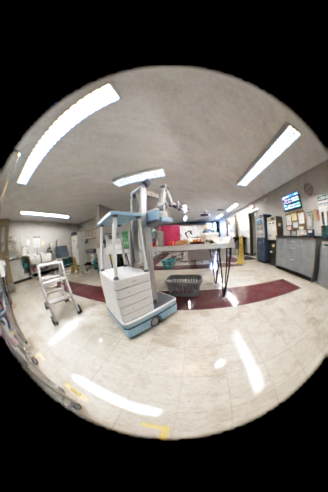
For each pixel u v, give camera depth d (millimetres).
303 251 1281
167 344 809
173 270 3454
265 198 2872
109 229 4173
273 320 756
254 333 710
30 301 919
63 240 4444
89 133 670
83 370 361
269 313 892
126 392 296
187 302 1558
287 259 1845
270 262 2790
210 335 860
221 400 200
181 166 1978
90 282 2492
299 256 1413
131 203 1233
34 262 2341
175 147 1378
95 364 471
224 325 957
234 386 279
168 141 1224
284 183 1746
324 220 643
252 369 356
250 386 220
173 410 181
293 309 730
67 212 3261
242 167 1739
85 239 4976
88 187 2146
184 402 243
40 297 1214
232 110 439
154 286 1176
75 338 682
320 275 767
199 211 6150
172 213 6411
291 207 1735
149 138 1118
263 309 1007
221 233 9443
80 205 3070
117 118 601
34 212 1854
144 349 744
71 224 4967
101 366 472
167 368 548
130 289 883
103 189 2495
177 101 455
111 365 512
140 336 911
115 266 816
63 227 4396
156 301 1193
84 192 2318
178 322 1127
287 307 826
